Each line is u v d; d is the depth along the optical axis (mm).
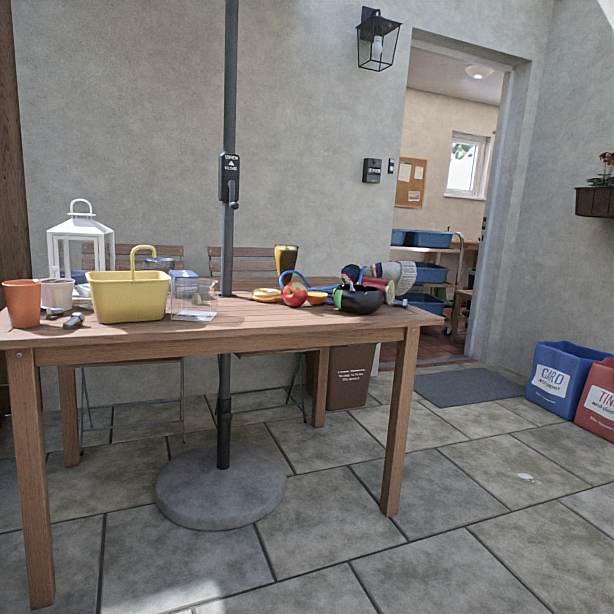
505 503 1624
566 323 2697
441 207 5141
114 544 1310
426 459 1883
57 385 2073
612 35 2397
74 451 1663
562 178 2696
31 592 1073
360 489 1649
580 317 2612
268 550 1326
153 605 1122
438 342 3673
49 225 1914
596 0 2473
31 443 997
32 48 1755
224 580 1210
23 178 1850
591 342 2554
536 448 2038
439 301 3925
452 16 2464
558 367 2409
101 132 1914
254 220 2273
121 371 2176
